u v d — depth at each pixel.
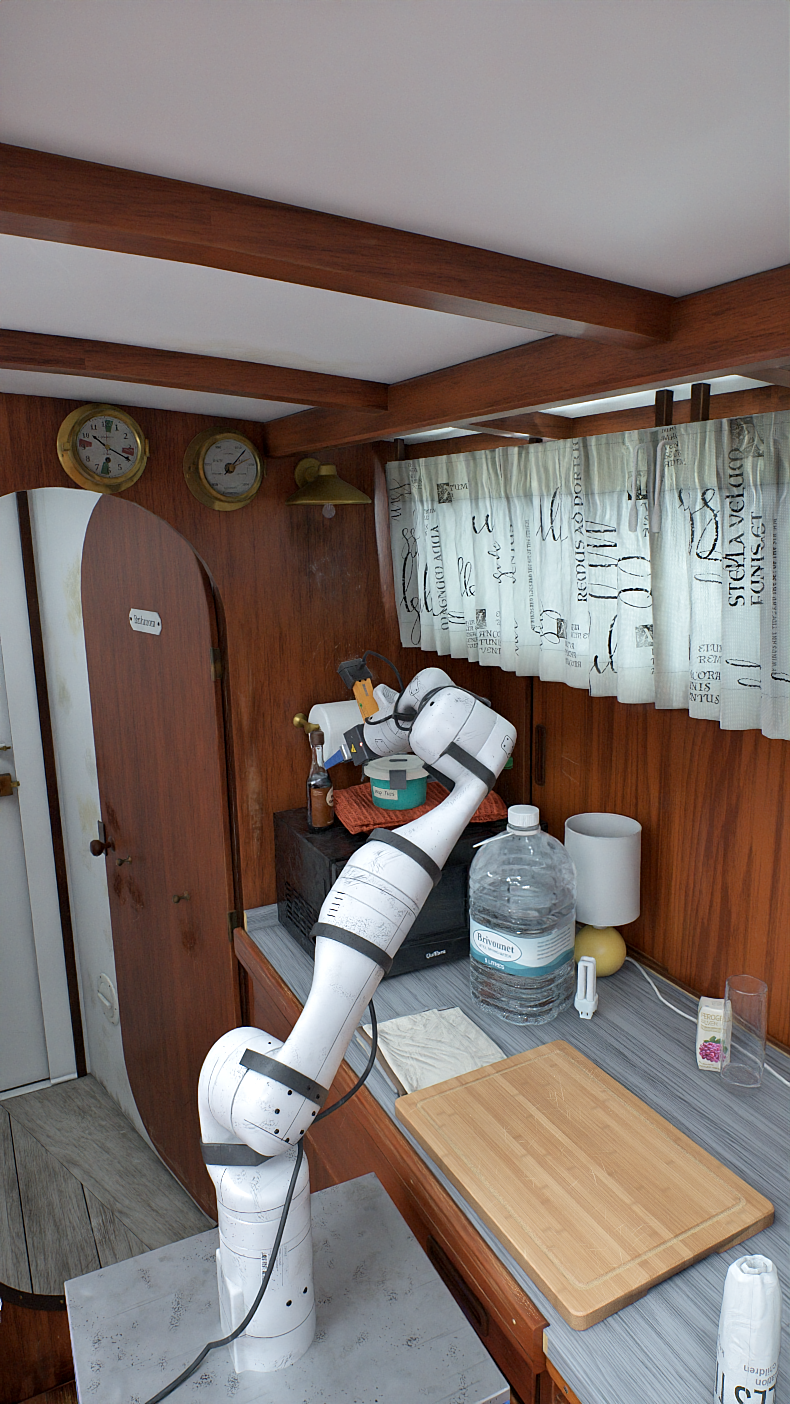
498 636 1.512
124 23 0.384
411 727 1.025
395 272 0.628
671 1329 0.916
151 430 1.573
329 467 1.624
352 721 1.722
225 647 1.722
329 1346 0.907
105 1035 2.674
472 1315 1.062
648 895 1.636
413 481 1.659
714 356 0.711
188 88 0.439
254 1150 0.844
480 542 1.482
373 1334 0.920
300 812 1.780
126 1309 0.955
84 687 2.374
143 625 1.956
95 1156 2.473
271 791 1.800
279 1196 0.848
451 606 1.598
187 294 0.818
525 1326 0.927
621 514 1.159
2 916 2.661
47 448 1.502
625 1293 0.936
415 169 0.523
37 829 2.642
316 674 1.800
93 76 0.430
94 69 0.424
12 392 1.456
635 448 1.114
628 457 1.142
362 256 0.615
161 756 1.990
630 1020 1.470
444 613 1.645
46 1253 2.149
